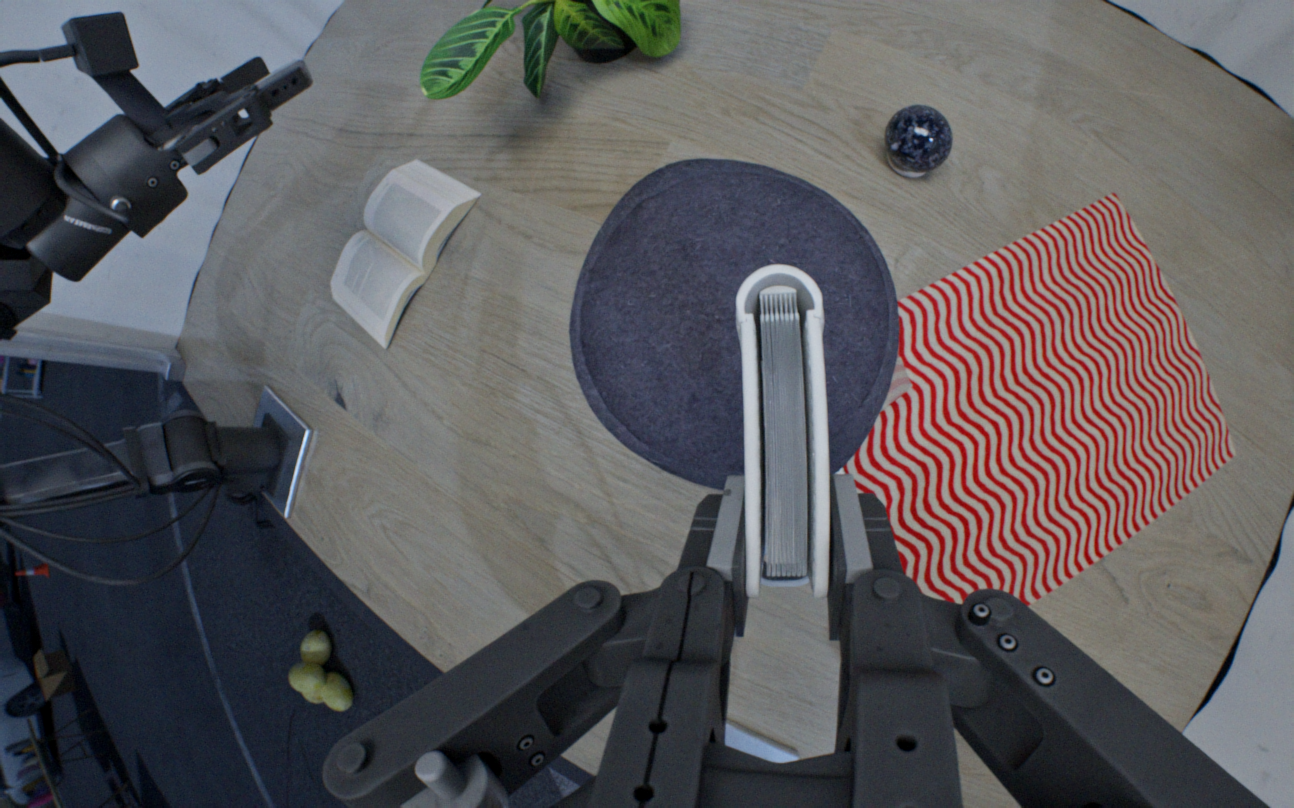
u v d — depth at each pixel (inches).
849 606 2.83
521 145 17.00
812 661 13.36
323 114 20.93
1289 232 9.13
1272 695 7.03
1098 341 11.66
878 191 13.76
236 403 20.87
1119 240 11.49
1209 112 10.18
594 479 15.37
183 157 6.85
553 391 15.90
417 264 17.07
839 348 11.22
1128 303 11.37
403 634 17.00
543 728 2.54
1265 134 9.33
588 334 13.02
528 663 2.52
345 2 22.29
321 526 18.44
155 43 13.58
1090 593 11.22
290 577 65.13
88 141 5.05
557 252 16.22
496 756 2.27
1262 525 9.24
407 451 17.29
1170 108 10.74
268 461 18.03
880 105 13.83
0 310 4.66
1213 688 31.48
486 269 16.90
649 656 2.50
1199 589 9.91
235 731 71.42
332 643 62.07
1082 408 11.73
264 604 67.25
